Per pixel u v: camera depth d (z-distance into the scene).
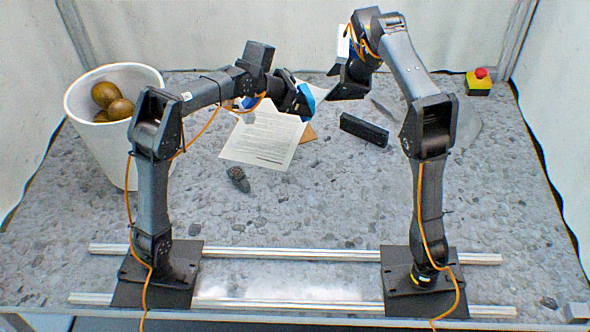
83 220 1.304
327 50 1.658
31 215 1.320
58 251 1.239
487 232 1.242
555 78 1.341
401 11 1.535
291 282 1.161
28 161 1.397
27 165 1.395
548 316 1.085
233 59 1.712
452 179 1.366
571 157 1.246
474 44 1.615
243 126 1.532
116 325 1.634
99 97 1.276
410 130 0.897
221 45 1.664
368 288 1.145
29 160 1.400
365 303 1.098
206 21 1.597
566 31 1.273
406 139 0.924
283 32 1.609
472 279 1.153
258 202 1.329
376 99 1.589
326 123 1.538
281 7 1.542
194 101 0.974
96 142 1.200
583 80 1.205
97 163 1.447
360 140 1.482
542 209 1.286
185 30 1.638
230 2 1.550
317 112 1.574
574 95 1.250
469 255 1.175
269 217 1.294
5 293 1.161
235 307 1.113
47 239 1.265
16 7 1.334
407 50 0.940
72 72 1.661
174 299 1.111
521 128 1.498
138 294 1.122
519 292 1.127
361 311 1.097
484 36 1.593
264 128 1.523
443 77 1.680
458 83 1.656
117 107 1.243
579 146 1.209
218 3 1.548
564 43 1.286
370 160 1.424
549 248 1.204
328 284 1.155
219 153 1.461
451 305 1.082
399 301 1.092
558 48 1.315
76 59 1.671
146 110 0.956
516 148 1.441
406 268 1.137
